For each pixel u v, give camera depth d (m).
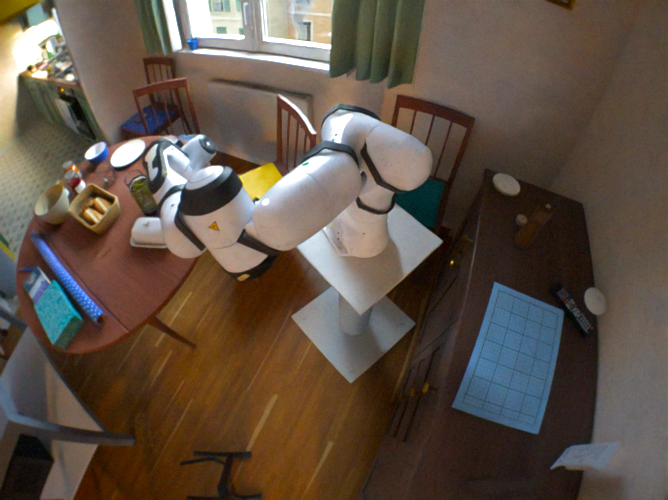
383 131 0.561
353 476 0.923
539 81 1.089
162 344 1.229
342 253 0.804
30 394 0.603
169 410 0.999
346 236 0.776
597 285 0.742
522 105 1.200
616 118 0.857
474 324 0.665
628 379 0.433
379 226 0.744
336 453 0.998
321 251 0.814
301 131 1.704
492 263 0.791
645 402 0.341
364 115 0.600
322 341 1.370
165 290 0.742
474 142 1.440
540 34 0.951
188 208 0.391
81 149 2.241
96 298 0.672
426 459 0.443
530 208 0.950
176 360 1.189
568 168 1.237
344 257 0.807
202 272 1.565
